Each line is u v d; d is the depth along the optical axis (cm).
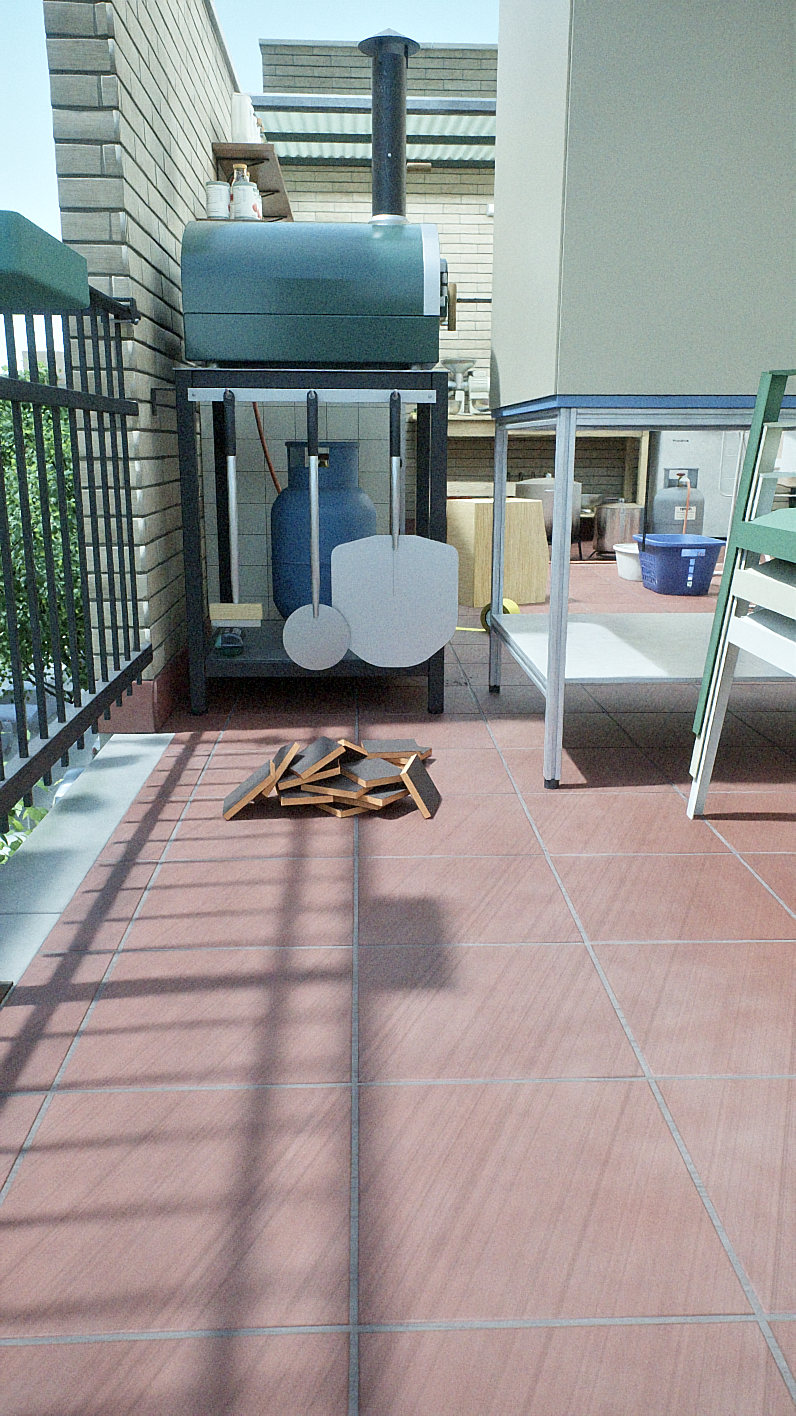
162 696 263.5
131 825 196.2
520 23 232.5
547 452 804.3
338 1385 80.4
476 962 144.9
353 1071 120.0
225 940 151.0
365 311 257.2
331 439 337.8
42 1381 80.8
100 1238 94.9
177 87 300.7
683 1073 119.8
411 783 198.8
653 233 191.3
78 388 238.8
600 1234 95.6
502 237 260.5
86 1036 126.7
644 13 182.8
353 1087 117.0
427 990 137.4
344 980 139.9
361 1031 127.8
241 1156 105.6
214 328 256.7
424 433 324.8
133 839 189.3
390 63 268.4
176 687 283.8
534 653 240.5
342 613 268.0
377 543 264.6
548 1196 100.2
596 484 812.2
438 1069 120.2
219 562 331.6
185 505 262.6
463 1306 87.6
